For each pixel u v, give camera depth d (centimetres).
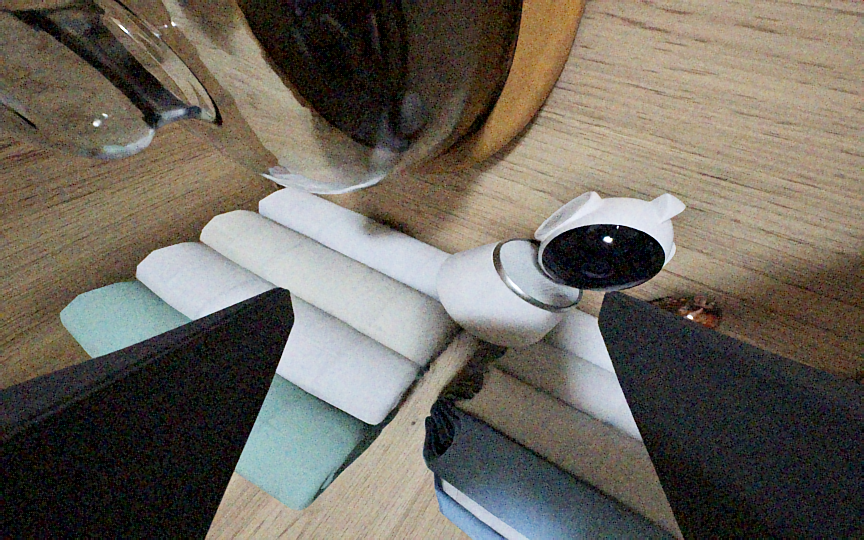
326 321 25.0
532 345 25.3
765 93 9.2
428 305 25.5
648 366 5.2
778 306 16.1
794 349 18.4
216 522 38.2
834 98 8.6
